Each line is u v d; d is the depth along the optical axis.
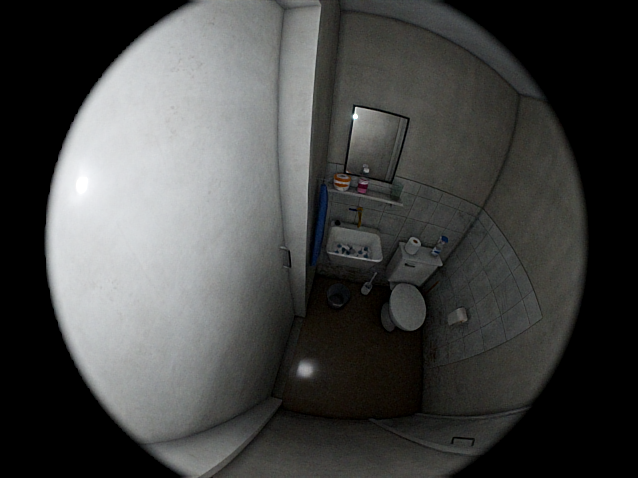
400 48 0.355
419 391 0.899
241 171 0.317
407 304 1.199
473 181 0.762
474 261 0.901
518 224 0.476
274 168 0.482
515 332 0.324
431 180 0.883
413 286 1.334
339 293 1.684
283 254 0.788
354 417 0.797
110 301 0.068
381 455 0.206
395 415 0.758
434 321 1.228
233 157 0.275
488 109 0.375
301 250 0.797
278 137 0.443
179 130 0.133
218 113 0.187
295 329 1.411
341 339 1.359
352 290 1.763
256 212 0.435
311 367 1.152
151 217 0.134
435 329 1.166
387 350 1.265
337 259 1.090
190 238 0.215
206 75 0.117
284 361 1.175
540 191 0.253
